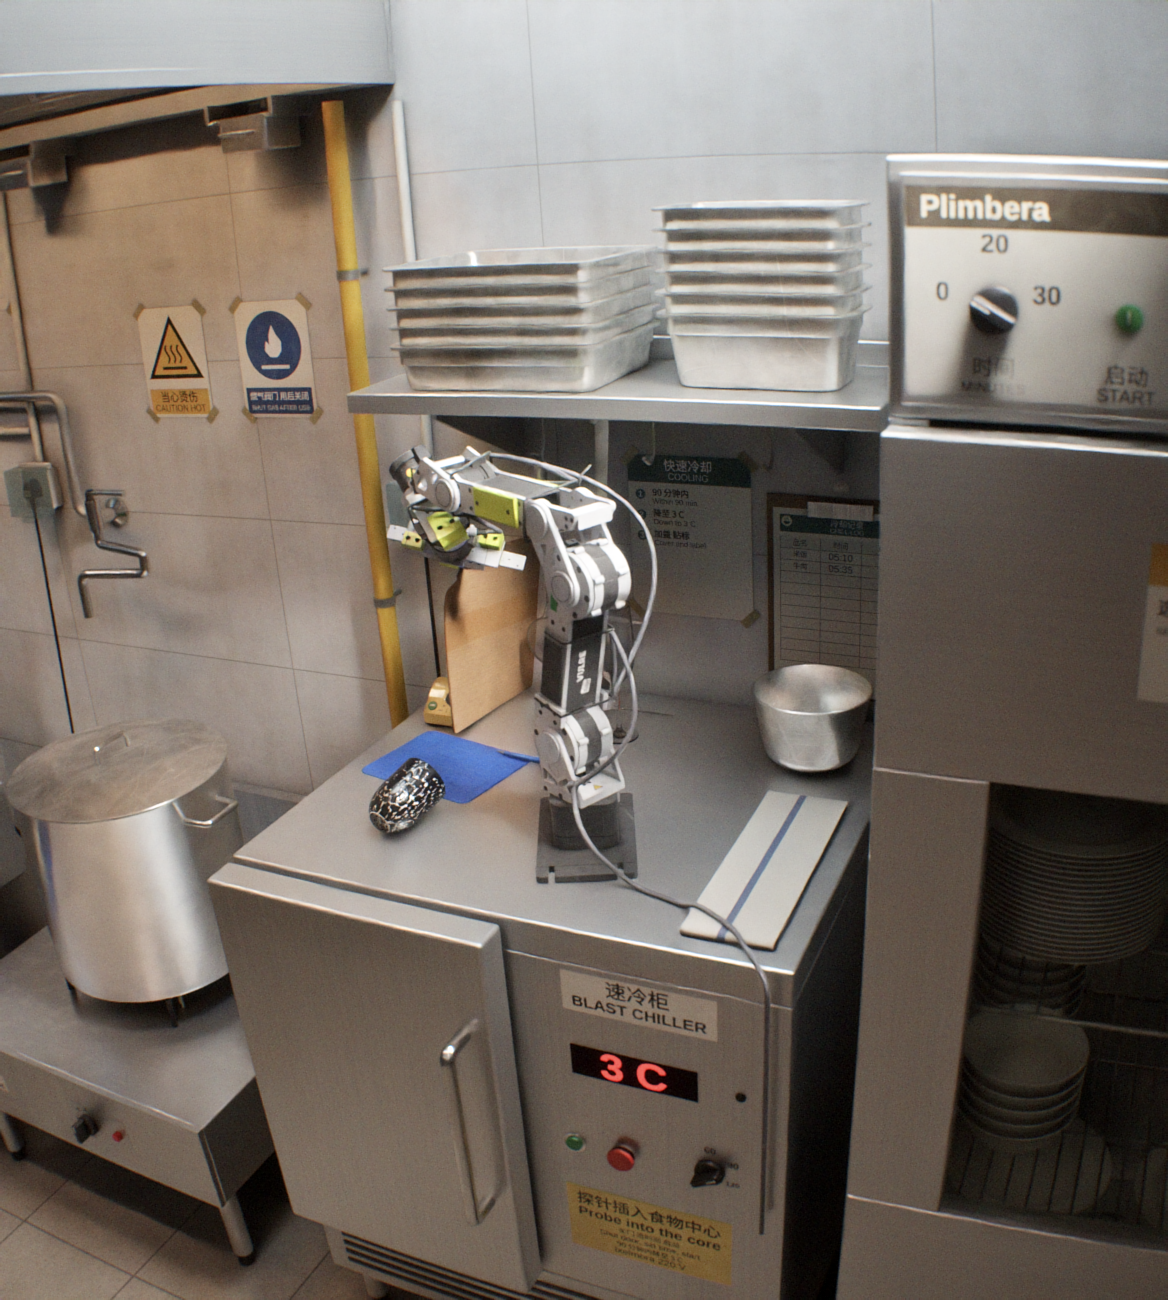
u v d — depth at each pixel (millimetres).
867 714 1968
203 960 2186
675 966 1440
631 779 1827
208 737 2275
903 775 1231
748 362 1596
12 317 2406
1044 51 1492
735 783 1796
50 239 2289
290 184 2029
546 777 1643
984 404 1095
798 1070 1473
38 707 2822
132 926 2099
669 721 1998
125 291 2259
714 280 1565
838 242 1490
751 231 1508
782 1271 1579
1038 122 1533
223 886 1629
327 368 2138
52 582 2639
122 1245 2180
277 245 2085
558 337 1628
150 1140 2011
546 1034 1568
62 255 2291
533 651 2050
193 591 2466
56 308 2347
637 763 1872
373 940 1545
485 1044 1534
